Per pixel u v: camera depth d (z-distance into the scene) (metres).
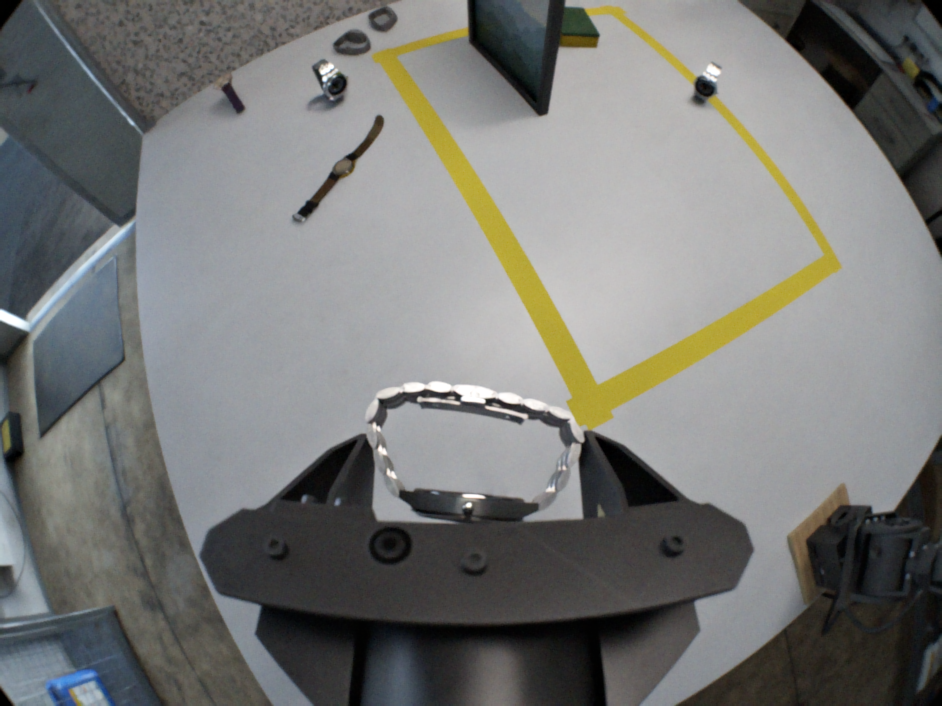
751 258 0.491
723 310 0.476
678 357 0.465
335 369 0.479
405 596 0.065
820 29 1.284
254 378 0.480
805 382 0.448
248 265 0.518
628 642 0.081
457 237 0.510
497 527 0.076
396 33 0.626
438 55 0.600
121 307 1.420
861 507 0.345
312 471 0.126
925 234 0.499
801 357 0.456
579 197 0.518
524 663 0.068
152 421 1.294
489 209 0.518
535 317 0.482
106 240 1.523
